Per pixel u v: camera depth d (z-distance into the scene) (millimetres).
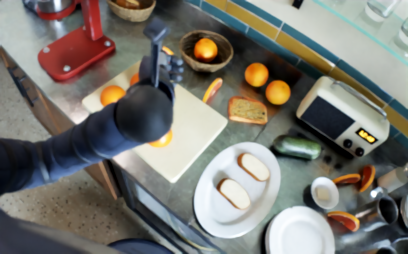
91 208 1346
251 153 672
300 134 755
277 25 743
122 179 886
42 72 699
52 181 449
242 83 823
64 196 1346
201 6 868
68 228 1257
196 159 645
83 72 728
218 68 799
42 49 720
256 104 770
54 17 569
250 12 772
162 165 599
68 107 653
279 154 701
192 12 890
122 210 1378
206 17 868
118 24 876
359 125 644
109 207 1372
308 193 650
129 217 1365
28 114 1571
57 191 1351
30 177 357
